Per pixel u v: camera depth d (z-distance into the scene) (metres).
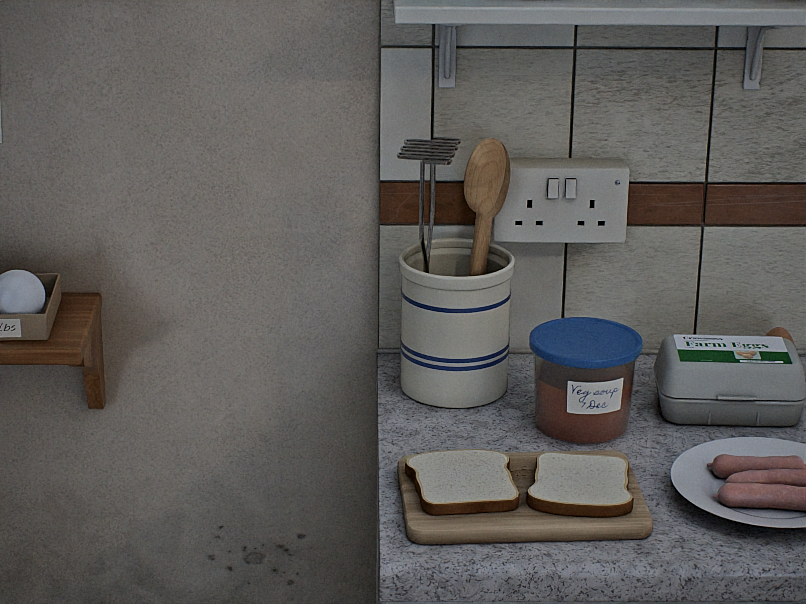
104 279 2.095
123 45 1.996
